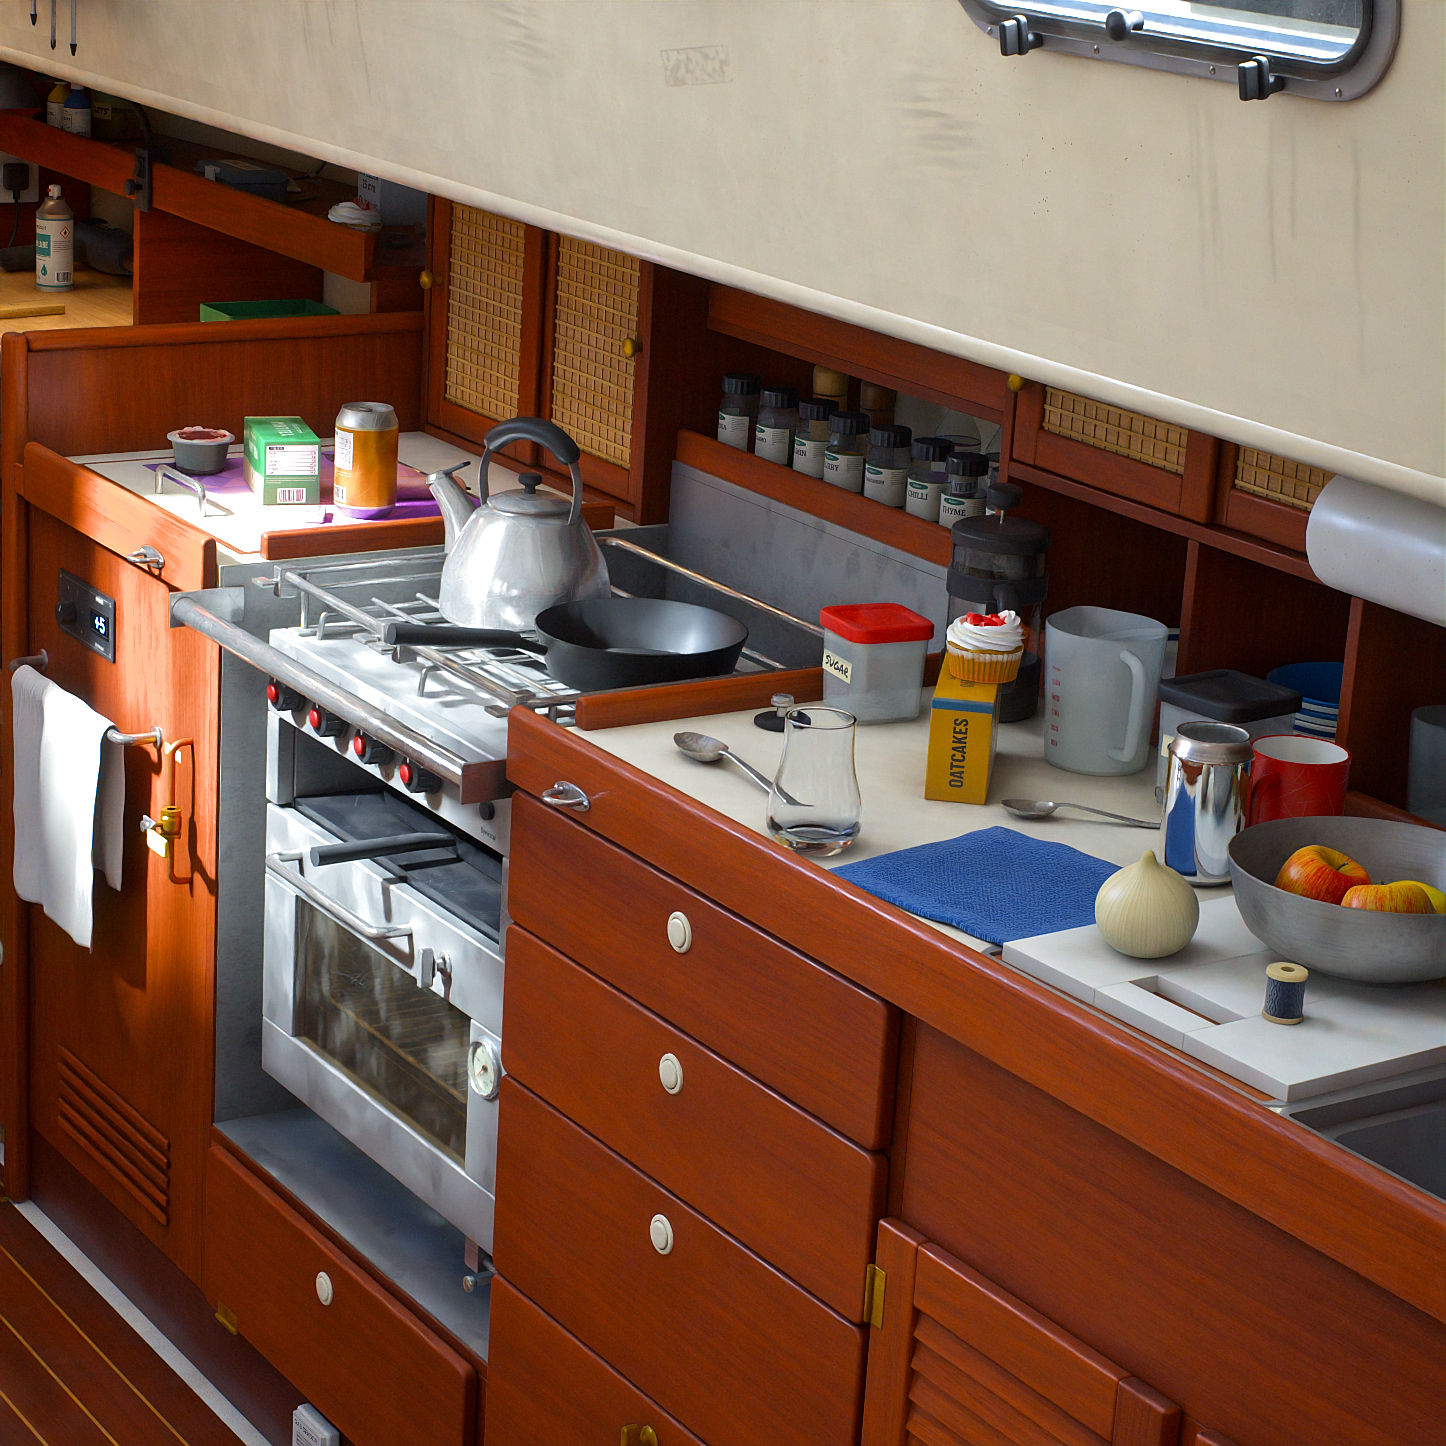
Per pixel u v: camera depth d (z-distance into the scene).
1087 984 2.301
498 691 2.924
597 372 3.647
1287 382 2.256
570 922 2.760
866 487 3.337
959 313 2.558
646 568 3.587
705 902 2.580
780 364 3.612
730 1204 2.597
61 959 3.786
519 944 2.838
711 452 3.508
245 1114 3.497
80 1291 3.747
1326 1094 2.168
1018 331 2.500
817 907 2.447
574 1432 2.851
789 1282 2.539
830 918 2.434
